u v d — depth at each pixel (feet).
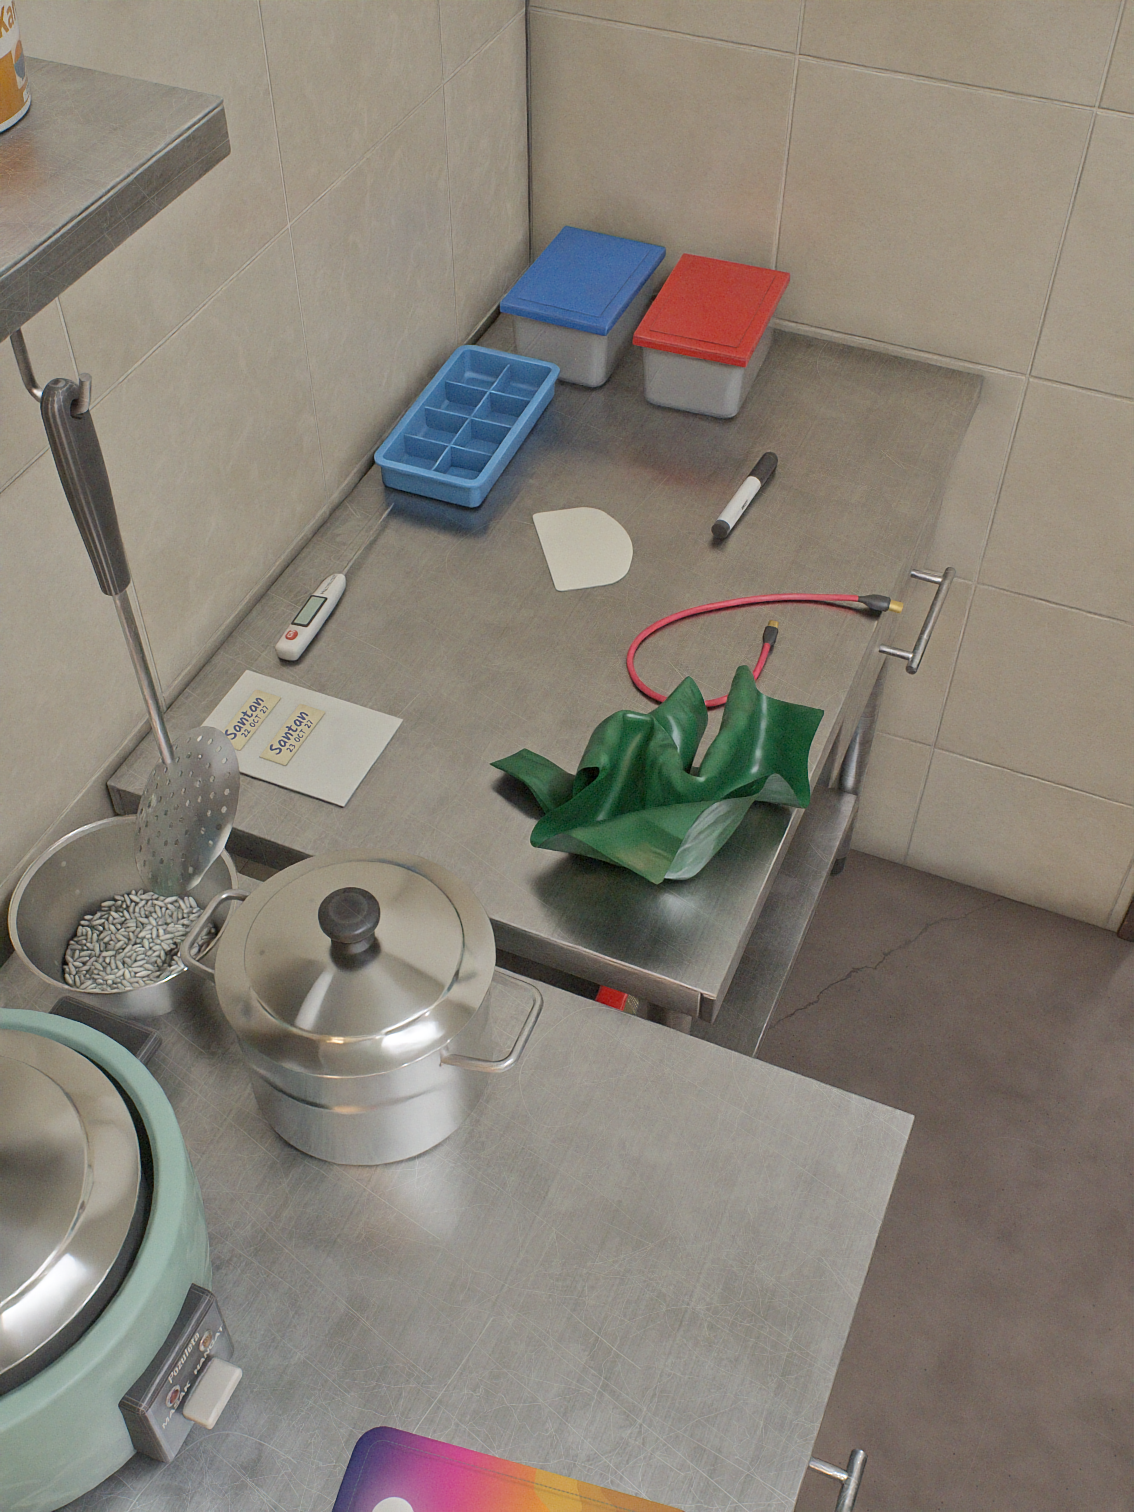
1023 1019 7.150
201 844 3.174
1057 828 7.163
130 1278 2.903
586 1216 3.606
